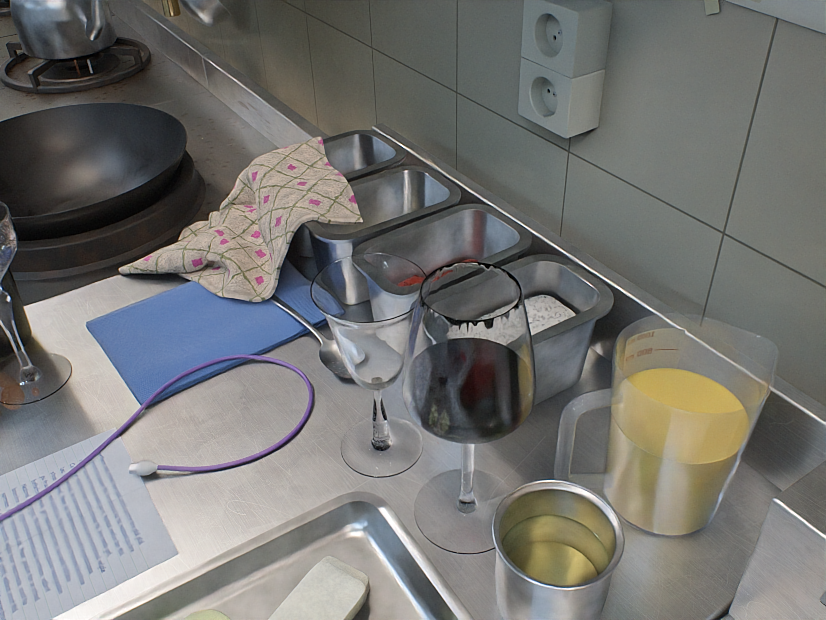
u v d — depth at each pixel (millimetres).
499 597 556
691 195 710
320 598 557
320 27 1203
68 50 1536
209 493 669
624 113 742
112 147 1266
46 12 1492
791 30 575
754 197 654
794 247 639
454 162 1023
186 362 792
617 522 534
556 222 889
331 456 699
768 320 688
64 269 1033
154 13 1688
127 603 560
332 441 713
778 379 632
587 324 707
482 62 897
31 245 1014
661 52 680
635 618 569
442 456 695
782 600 516
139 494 670
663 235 757
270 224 856
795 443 624
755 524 630
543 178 880
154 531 639
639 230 782
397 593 587
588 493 554
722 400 613
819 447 605
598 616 546
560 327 676
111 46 1602
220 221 1005
